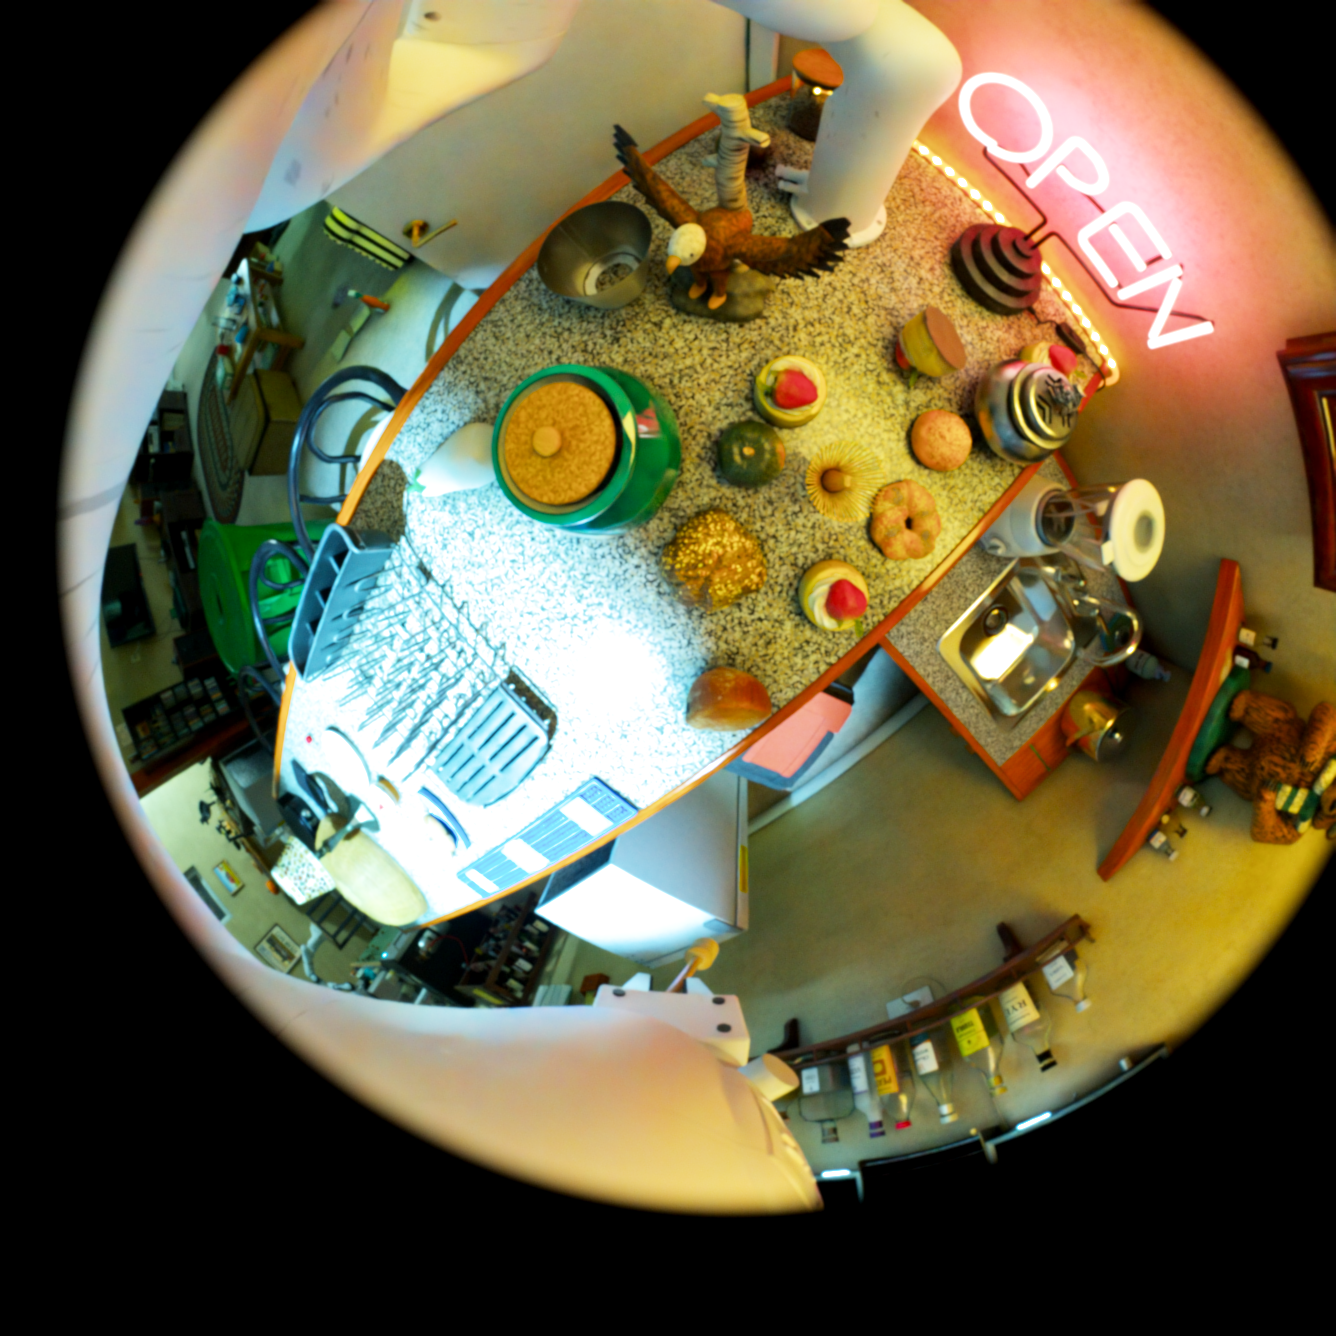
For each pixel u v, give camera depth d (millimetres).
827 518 469
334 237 854
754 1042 581
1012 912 561
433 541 484
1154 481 486
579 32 258
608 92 416
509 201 615
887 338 441
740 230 306
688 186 418
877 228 411
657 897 791
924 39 116
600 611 488
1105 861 463
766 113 395
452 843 514
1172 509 472
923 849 950
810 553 474
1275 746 186
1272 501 227
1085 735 683
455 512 478
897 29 116
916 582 476
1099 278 340
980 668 922
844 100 206
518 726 482
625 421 302
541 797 531
